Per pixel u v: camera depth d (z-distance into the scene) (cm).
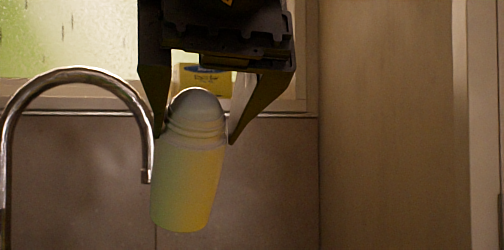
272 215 201.0
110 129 196.6
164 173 83.4
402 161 163.3
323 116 201.5
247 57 76.8
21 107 164.3
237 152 200.6
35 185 193.6
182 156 82.3
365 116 179.3
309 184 202.6
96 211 195.2
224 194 199.6
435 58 151.8
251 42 77.3
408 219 160.9
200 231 198.4
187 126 81.8
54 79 165.3
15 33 210.8
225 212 199.4
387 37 169.9
